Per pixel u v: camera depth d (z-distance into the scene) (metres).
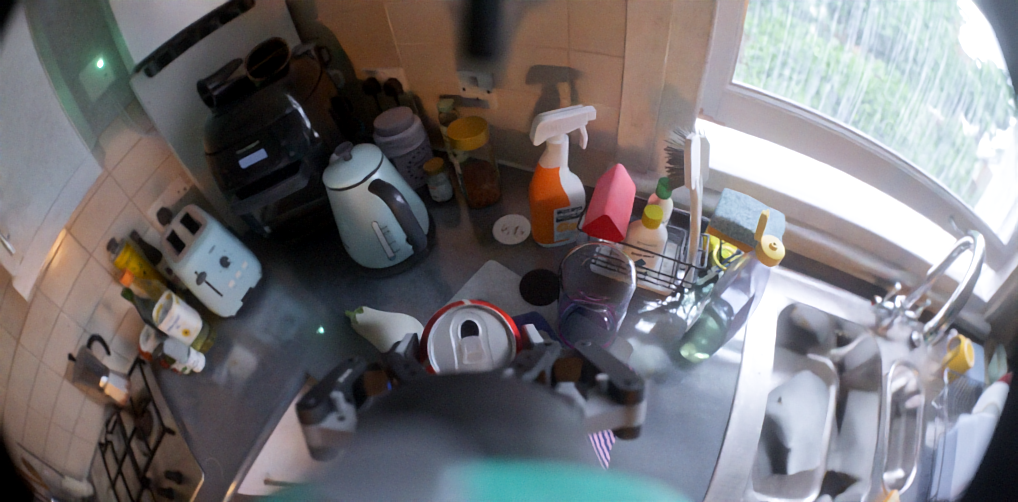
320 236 0.749
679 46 0.423
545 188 0.534
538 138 0.470
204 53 0.534
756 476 0.414
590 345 0.160
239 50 0.618
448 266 0.646
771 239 0.299
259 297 0.657
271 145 0.517
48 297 0.284
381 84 0.787
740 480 0.320
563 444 0.059
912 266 0.338
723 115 0.495
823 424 0.382
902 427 0.249
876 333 0.369
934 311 0.312
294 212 0.674
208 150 0.492
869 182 0.369
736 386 0.414
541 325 0.509
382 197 0.508
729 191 0.405
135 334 0.575
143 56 0.309
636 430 0.110
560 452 0.055
